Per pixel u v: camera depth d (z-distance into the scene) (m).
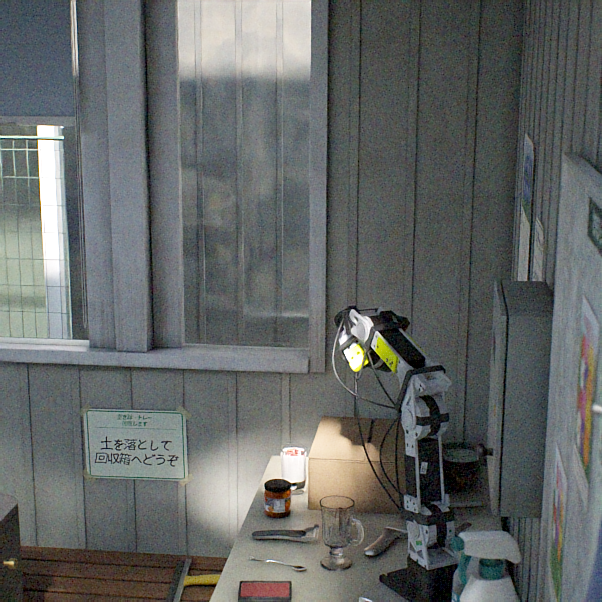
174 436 3.264
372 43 2.951
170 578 3.149
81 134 3.111
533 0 2.508
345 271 3.098
